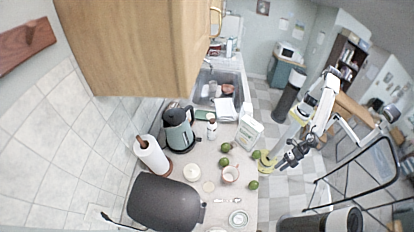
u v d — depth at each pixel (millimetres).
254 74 2908
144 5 119
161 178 343
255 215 491
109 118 360
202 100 1266
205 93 1338
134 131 535
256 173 641
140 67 208
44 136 115
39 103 100
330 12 1025
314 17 1463
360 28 827
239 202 541
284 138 1149
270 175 1489
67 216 131
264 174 1503
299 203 1187
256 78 2974
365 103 1909
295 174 1467
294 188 1336
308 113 748
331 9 974
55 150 143
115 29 143
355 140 432
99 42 157
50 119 132
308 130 1622
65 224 115
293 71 1438
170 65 204
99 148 311
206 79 1392
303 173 1462
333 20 1035
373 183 1020
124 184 439
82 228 162
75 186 189
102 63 196
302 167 1526
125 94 265
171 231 241
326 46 1408
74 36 131
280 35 2040
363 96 1792
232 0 1669
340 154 1596
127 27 144
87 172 246
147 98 626
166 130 586
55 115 145
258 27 2026
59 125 158
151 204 283
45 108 116
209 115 882
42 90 103
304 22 1638
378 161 1293
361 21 691
